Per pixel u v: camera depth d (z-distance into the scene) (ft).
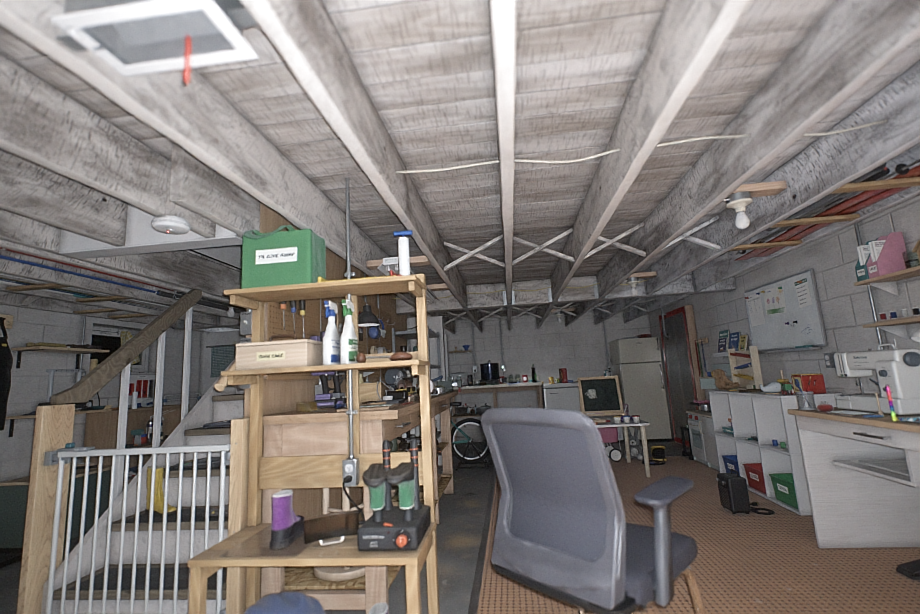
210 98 4.365
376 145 4.822
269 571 6.197
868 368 7.199
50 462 6.415
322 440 6.399
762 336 12.497
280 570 6.185
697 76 3.488
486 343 23.216
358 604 5.996
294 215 5.976
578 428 3.976
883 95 5.074
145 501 7.956
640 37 4.089
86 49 2.947
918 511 7.663
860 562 7.139
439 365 15.651
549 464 4.423
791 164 6.717
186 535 7.087
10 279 8.500
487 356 23.105
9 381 10.375
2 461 10.330
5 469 10.379
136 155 5.253
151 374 14.797
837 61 3.821
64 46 2.890
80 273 9.109
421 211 7.351
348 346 5.814
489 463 16.595
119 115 4.810
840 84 3.806
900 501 7.717
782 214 7.022
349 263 6.363
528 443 4.548
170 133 3.883
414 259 8.857
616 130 5.492
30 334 11.135
